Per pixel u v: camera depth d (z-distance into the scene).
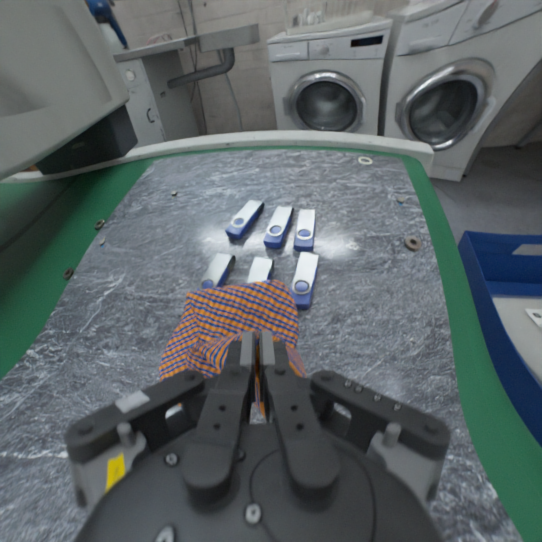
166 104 1.542
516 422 0.165
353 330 0.229
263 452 0.068
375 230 0.299
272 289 0.239
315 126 1.479
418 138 1.316
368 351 0.215
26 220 0.469
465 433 0.157
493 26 0.969
